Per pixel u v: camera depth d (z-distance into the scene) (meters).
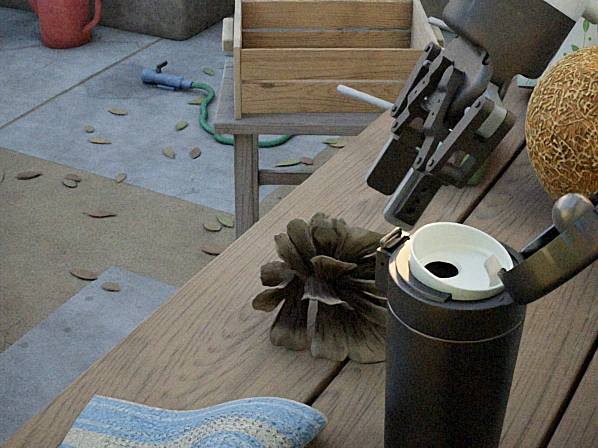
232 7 3.646
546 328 0.767
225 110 1.972
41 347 2.048
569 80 0.843
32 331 2.092
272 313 0.779
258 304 0.730
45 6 3.316
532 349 0.745
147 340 0.748
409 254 0.543
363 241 0.702
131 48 3.384
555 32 0.652
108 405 0.682
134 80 3.163
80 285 2.235
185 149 2.777
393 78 1.911
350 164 0.980
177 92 3.089
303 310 0.737
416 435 0.567
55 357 2.023
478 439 0.566
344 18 2.124
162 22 3.433
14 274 2.266
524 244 0.866
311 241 0.712
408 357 0.545
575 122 0.825
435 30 1.997
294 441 0.625
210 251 2.350
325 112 1.940
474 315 0.516
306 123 1.932
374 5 2.113
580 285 0.815
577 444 0.660
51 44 3.377
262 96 1.917
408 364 0.547
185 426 0.655
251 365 0.727
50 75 3.194
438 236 0.563
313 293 0.714
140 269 2.292
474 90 0.654
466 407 0.549
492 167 0.980
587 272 0.831
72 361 2.014
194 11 3.443
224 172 2.672
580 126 0.822
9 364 2.000
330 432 0.670
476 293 0.523
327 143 2.818
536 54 0.655
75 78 3.174
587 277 0.825
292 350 0.742
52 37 3.362
